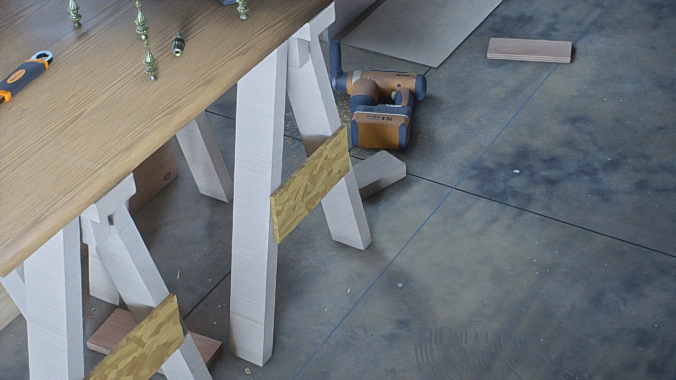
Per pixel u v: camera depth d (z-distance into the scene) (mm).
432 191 3012
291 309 2700
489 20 3672
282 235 2452
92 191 1797
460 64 3481
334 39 3291
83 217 1890
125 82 2002
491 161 3098
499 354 2550
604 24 3612
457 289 2720
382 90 3308
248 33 2108
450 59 3506
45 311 1949
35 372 2020
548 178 3026
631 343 2553
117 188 1840
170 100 1950
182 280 2800
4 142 1882
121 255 2048
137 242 2039
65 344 1951
